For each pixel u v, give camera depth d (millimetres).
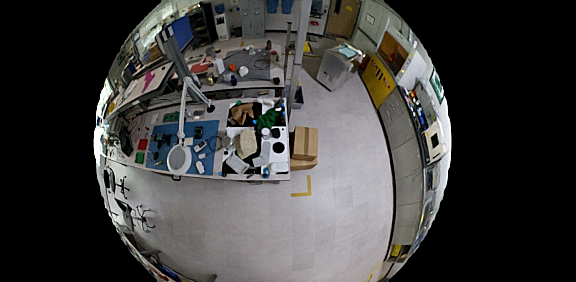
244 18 2501
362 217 1600
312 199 1741
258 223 1621
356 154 1975
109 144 1079
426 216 639
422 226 578
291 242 1520
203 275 1184
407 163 1403
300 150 1465
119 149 1084
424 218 685
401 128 1573
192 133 1178
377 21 1554
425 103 1115
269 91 2131
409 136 1371
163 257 1157
